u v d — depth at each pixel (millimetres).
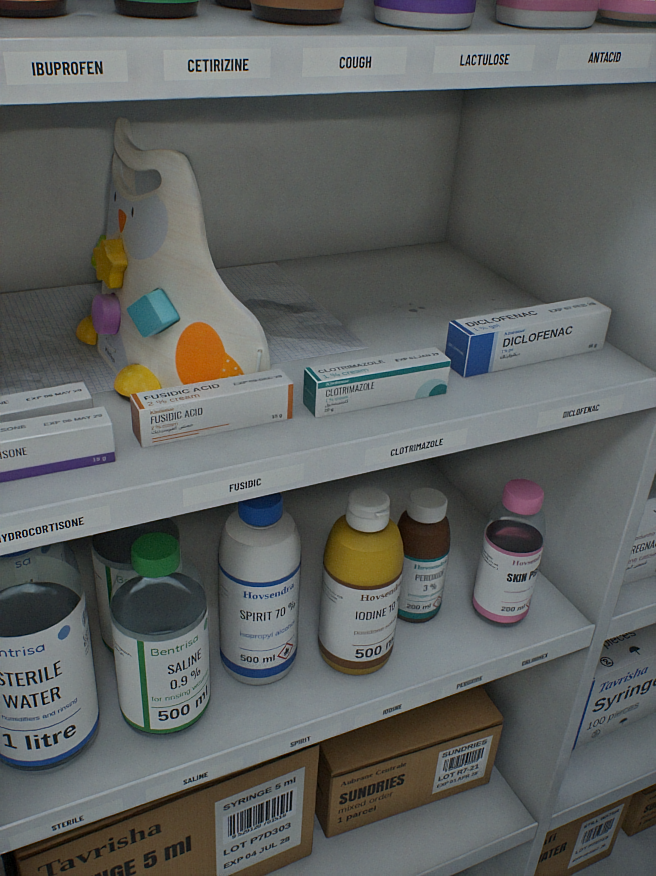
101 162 786
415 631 855
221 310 618
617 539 821
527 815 1052
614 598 860
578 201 784
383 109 879
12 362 689
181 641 677
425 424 642
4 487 549
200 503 579
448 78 503
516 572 824
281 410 631
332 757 965
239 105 814
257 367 643
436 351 679
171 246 604
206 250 602
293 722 754
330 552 750
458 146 934
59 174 776
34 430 551
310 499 1032
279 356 723
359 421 641
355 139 882
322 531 981
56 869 799
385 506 728
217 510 1004
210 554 937
